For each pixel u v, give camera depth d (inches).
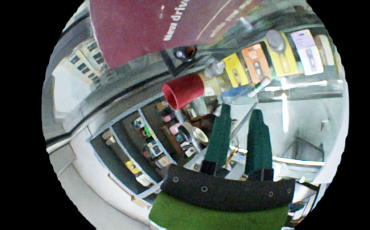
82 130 25.44
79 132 23.74
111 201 24.89
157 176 41.92
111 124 25.47
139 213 33.96
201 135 9.19
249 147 3.31
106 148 29.97
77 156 19.10
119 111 40.32
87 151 25.60
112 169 24.60
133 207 33.44
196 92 10.05
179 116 40.29
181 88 8.93
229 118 3.52
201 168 2.25
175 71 8.56
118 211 23.63
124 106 41.96
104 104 30.69
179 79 9.37
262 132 2.79
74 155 16.87
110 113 37.34
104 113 35.26
